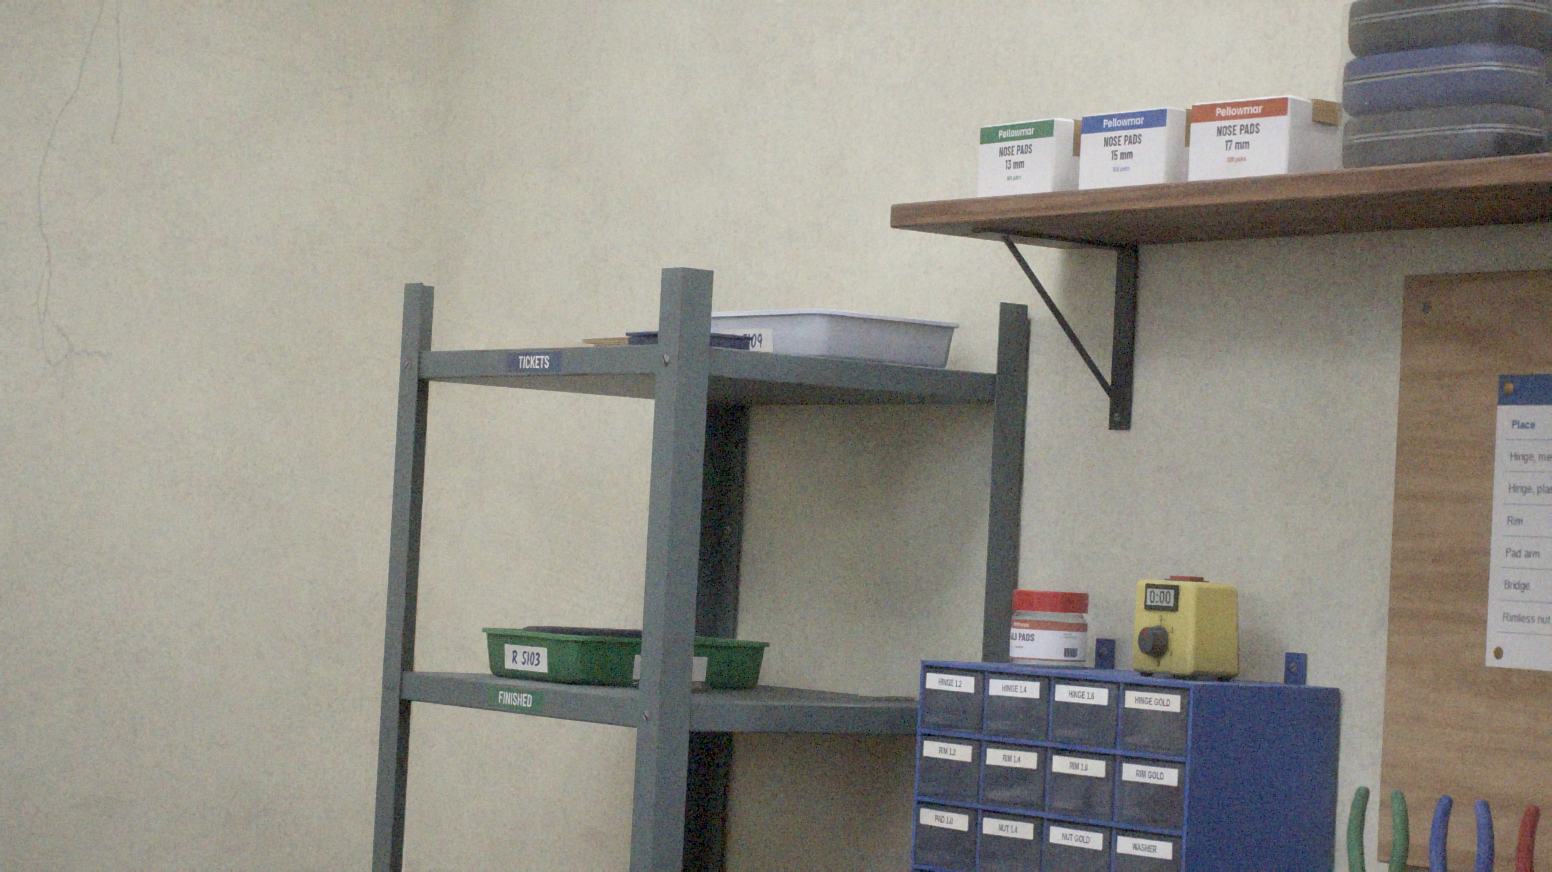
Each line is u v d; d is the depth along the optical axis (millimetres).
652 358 2904
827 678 3284
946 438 3168
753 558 3386
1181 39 2956
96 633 3647
